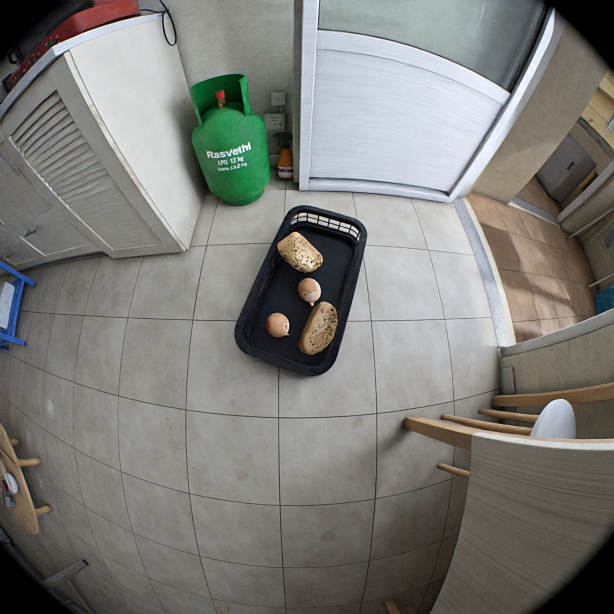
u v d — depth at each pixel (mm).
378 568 428
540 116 431
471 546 155
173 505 516
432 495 551
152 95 405
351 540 496
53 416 559
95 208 525
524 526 90
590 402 247
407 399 691
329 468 608
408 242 917
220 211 951
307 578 418
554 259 980
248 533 501
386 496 564
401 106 572
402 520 520
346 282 808
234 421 655
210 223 925
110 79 222
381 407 682
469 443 338
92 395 634
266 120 778
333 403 687
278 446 633
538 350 524
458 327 785
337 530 516
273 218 937
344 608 322
